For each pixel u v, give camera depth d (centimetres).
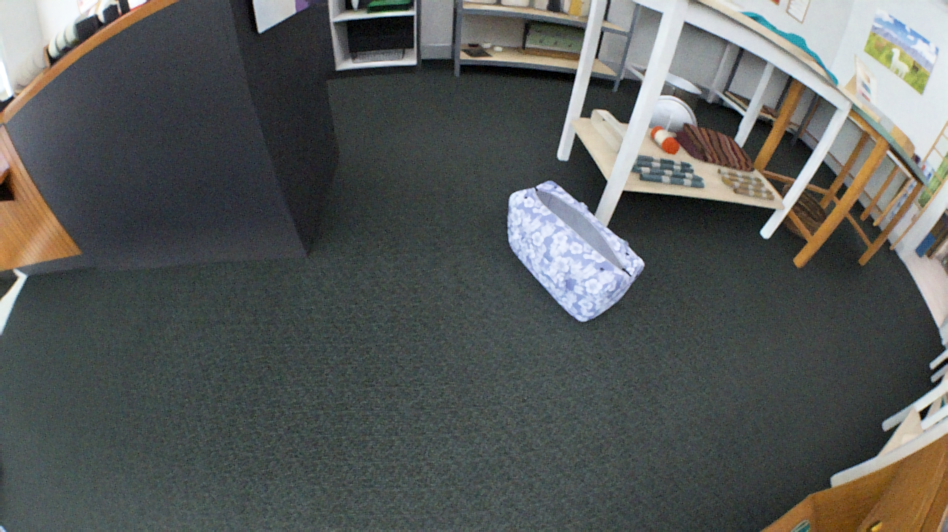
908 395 71.0
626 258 87.4
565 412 80.8
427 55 244.0
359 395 80.5
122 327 81.9
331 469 68.2
